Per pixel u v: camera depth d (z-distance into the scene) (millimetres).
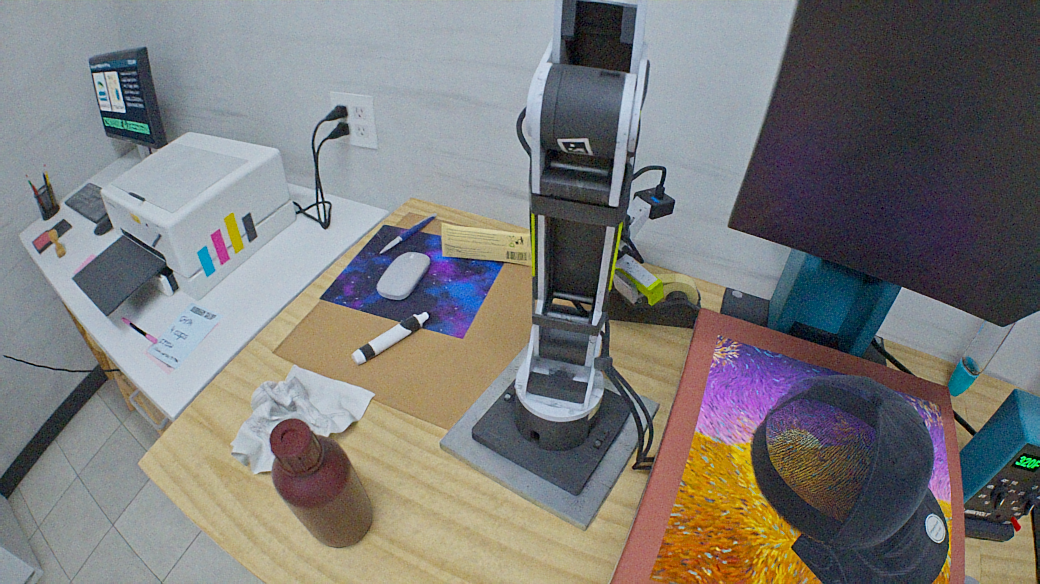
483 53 754
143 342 715
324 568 439
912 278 401
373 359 671
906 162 269
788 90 271
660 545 362
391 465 548
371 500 510
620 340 719
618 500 526
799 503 350
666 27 618
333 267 820
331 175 1066
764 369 509
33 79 864
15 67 775
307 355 668
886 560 304
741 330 556
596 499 512
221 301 811
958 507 346
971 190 250
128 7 1026
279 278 868
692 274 840
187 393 648
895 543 313
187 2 924
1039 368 574
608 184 330
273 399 562
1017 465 337
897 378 494
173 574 982
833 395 372
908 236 345
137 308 778
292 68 926
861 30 198
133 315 763
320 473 392
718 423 454
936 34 167
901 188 297
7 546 673
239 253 881
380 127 929
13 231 951
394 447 568
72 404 1295
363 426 587
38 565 793
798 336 690
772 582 326
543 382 506
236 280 858
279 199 947
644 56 315
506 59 746
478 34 736
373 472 539
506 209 924
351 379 642
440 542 479
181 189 780
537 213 360
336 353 675
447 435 569
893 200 314
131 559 970
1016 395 368
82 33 984
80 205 1058
